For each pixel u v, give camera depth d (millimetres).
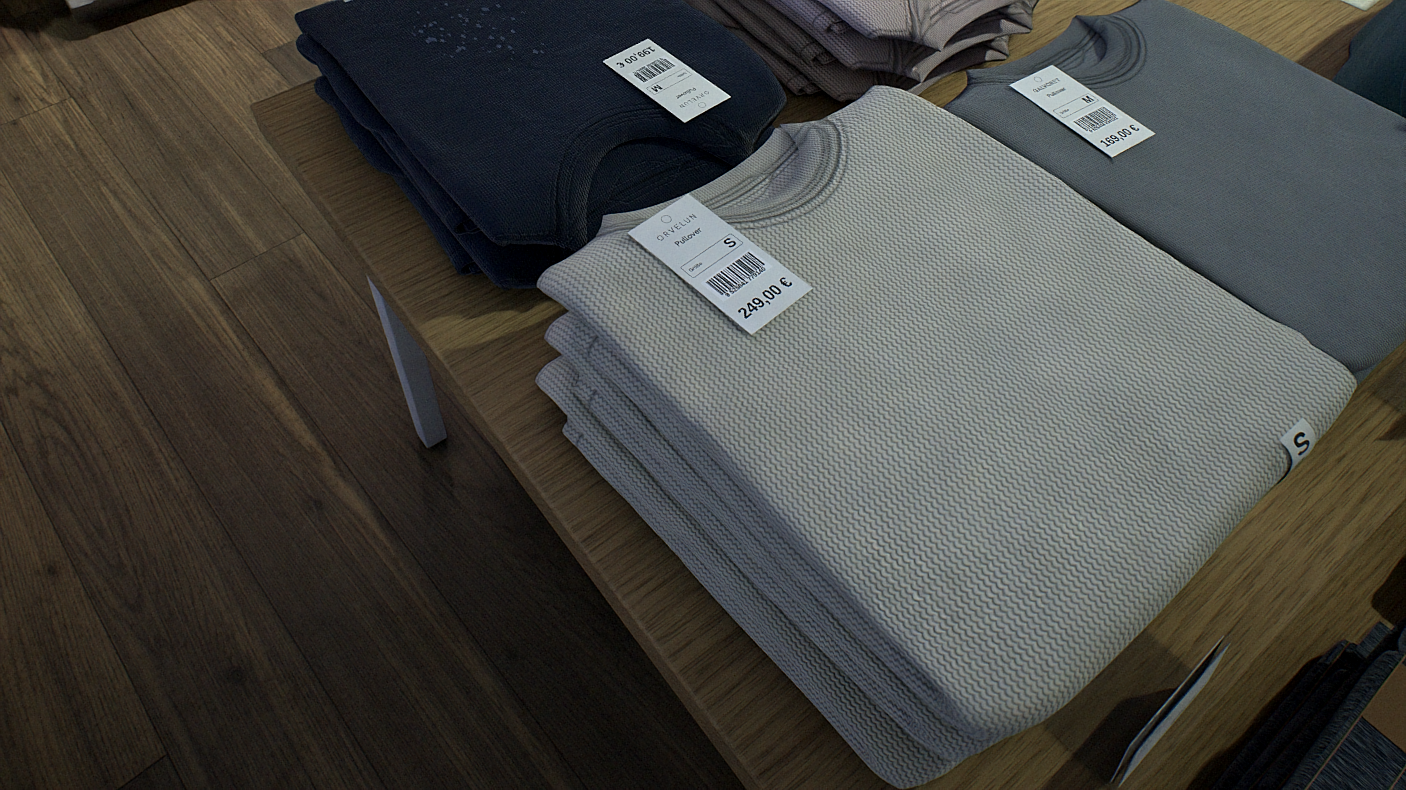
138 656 1194
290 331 1528
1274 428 476
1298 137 721
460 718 1152
